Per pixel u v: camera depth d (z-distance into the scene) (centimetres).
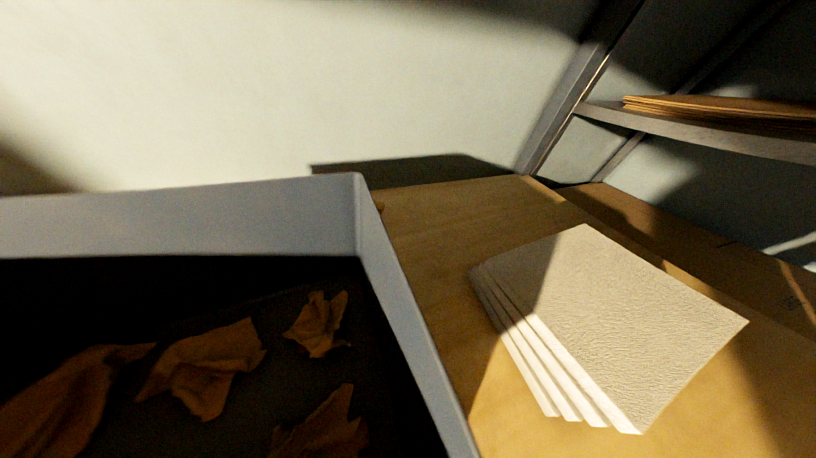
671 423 25.1
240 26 30.6
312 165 47.9
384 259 17.6
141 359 23.7
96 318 22.5
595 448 22.5
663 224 74.9
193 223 20.0
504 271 29.0
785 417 27.7
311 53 34.9
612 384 20.3
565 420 23.7
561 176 92.3
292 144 43.3
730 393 28.5
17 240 16.7
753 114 42.8
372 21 35.0
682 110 49.7
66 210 16.4
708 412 26.6
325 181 22.6
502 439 21.9
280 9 30.8
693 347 24.2
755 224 71.3
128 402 21.4
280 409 21.4
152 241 19.7
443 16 38.1
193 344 22.9
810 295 56.8
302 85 37.3
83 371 21.3
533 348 25.3
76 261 18.6
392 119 47.3
